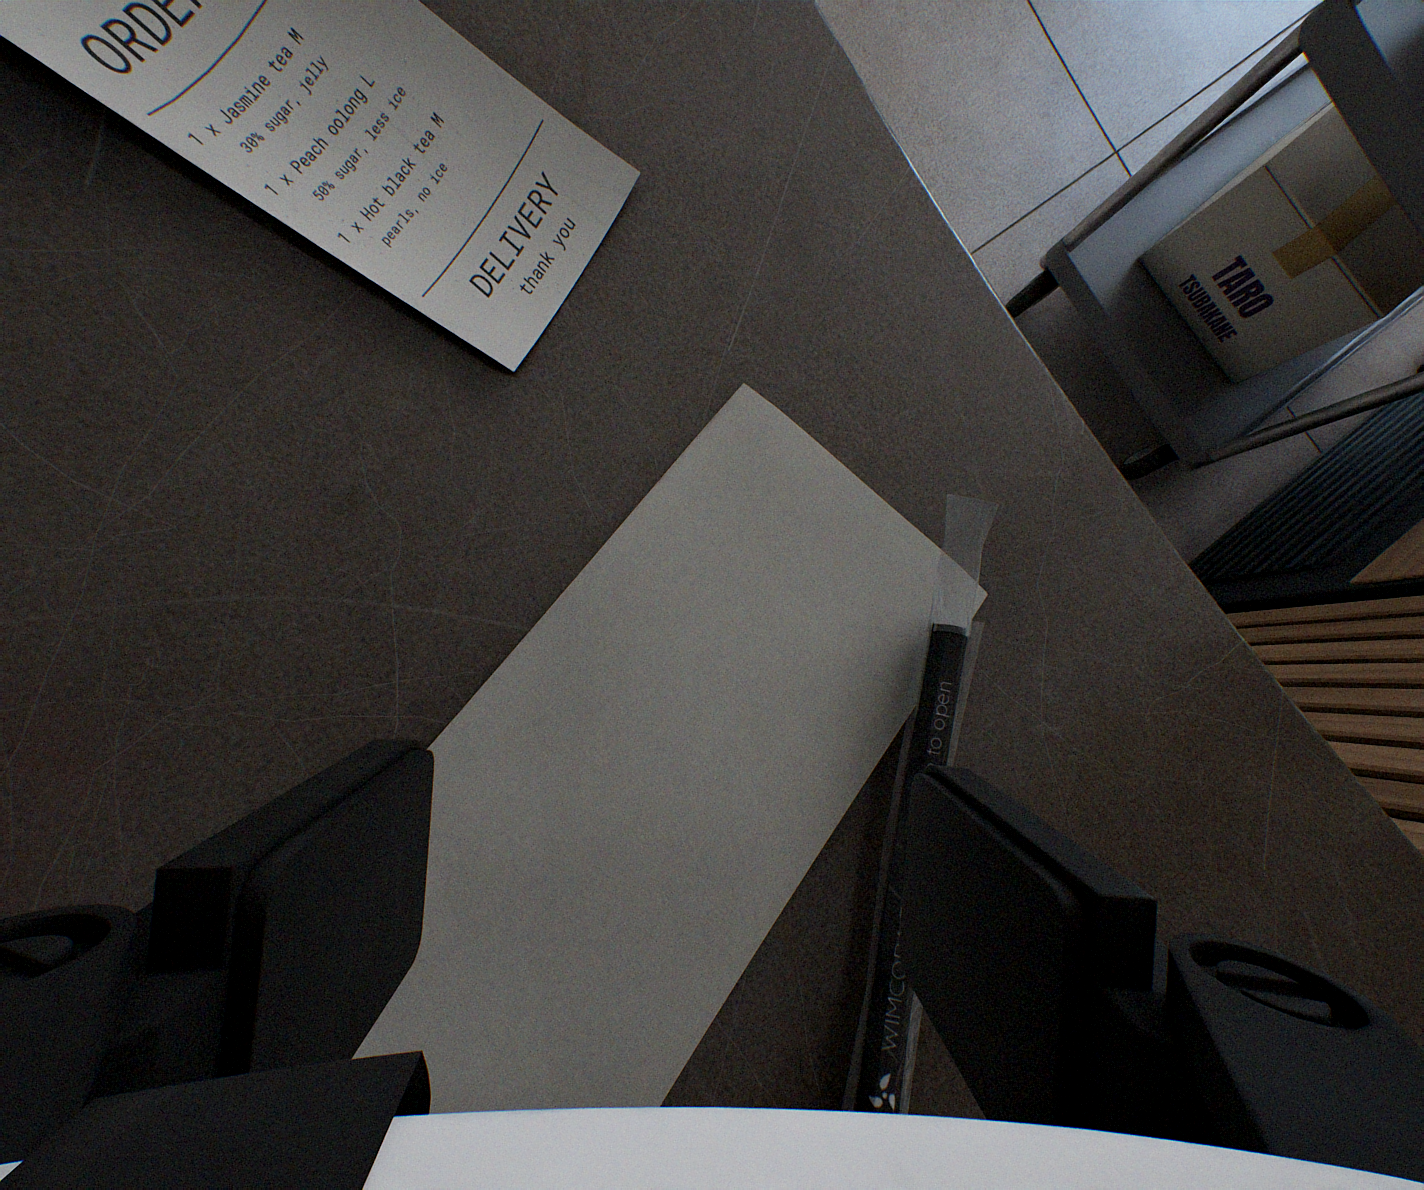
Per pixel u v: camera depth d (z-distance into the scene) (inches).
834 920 6.16
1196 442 44.48
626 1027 5.59
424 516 5.74
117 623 5.18
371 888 3.05
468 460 5.87
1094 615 7.19
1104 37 54.99
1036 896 2.65
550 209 6.26
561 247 6.24
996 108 52.18
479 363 5.99
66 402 5.28
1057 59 53.83
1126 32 55.49
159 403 5.40
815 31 7.16
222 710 5.25
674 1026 5.68
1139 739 7.13
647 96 6.65
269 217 5.74
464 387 5.94
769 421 6.51
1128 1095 2.28
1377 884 7.54
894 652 6.53
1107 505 7.38
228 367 5.54
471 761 5.54
